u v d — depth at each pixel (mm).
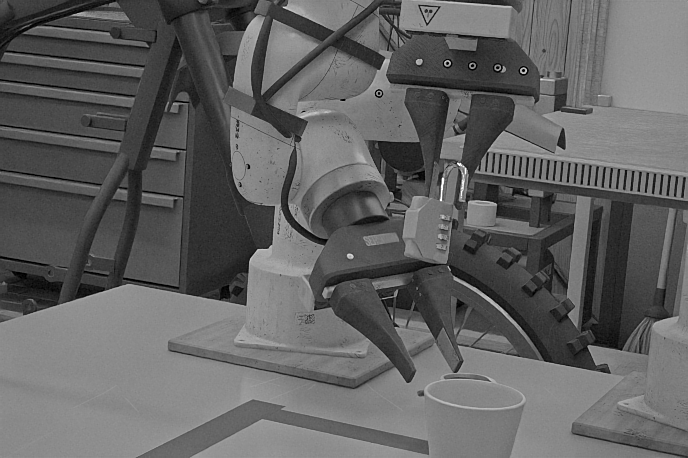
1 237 4465
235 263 4517
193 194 4206
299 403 1320
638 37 3589
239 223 4504
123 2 2350
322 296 1250
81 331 1503
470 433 1143
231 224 4455
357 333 1466
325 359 1426
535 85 1208
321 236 1325
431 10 1184
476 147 1209
